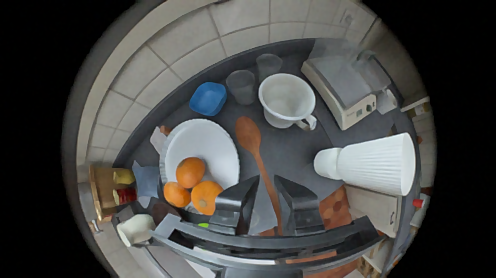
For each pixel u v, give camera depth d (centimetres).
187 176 21.1
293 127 26.7
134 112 21.4
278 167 26.2
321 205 98.4
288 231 6.2
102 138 15.8
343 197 95.1
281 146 26.6
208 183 22.3
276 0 8.4
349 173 11.5
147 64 13.0
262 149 27.1
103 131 14.8
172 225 5.2
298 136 26.3
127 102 16.8
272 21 15.4
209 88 28.6
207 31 13.9
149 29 5.7
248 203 10.3
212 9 8.7
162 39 10.1
